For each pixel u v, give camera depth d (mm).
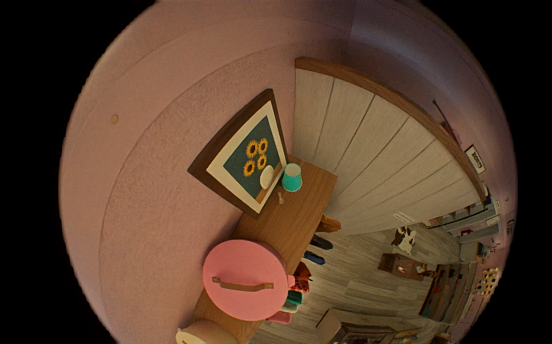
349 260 2033
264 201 519
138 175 108
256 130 312
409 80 693
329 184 586
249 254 337
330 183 588
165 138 133
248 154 325
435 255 1805
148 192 134
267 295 293
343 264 2013
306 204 554
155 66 51
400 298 1569
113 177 63
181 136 161
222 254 333
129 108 54
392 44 458
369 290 1770
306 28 214
